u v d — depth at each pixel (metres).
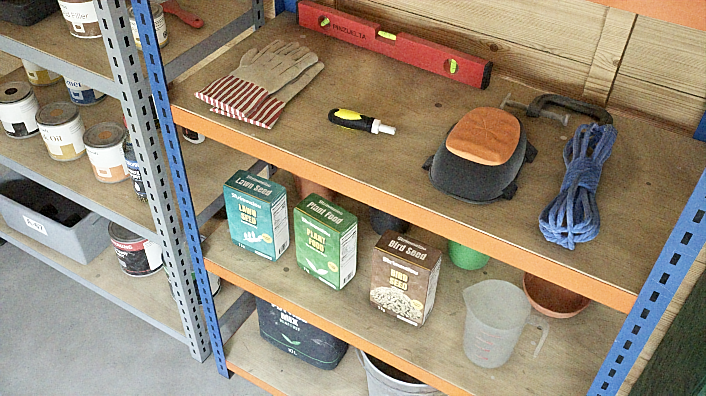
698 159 1.094
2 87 1.738
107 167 1.609
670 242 0.797
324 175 1.071
